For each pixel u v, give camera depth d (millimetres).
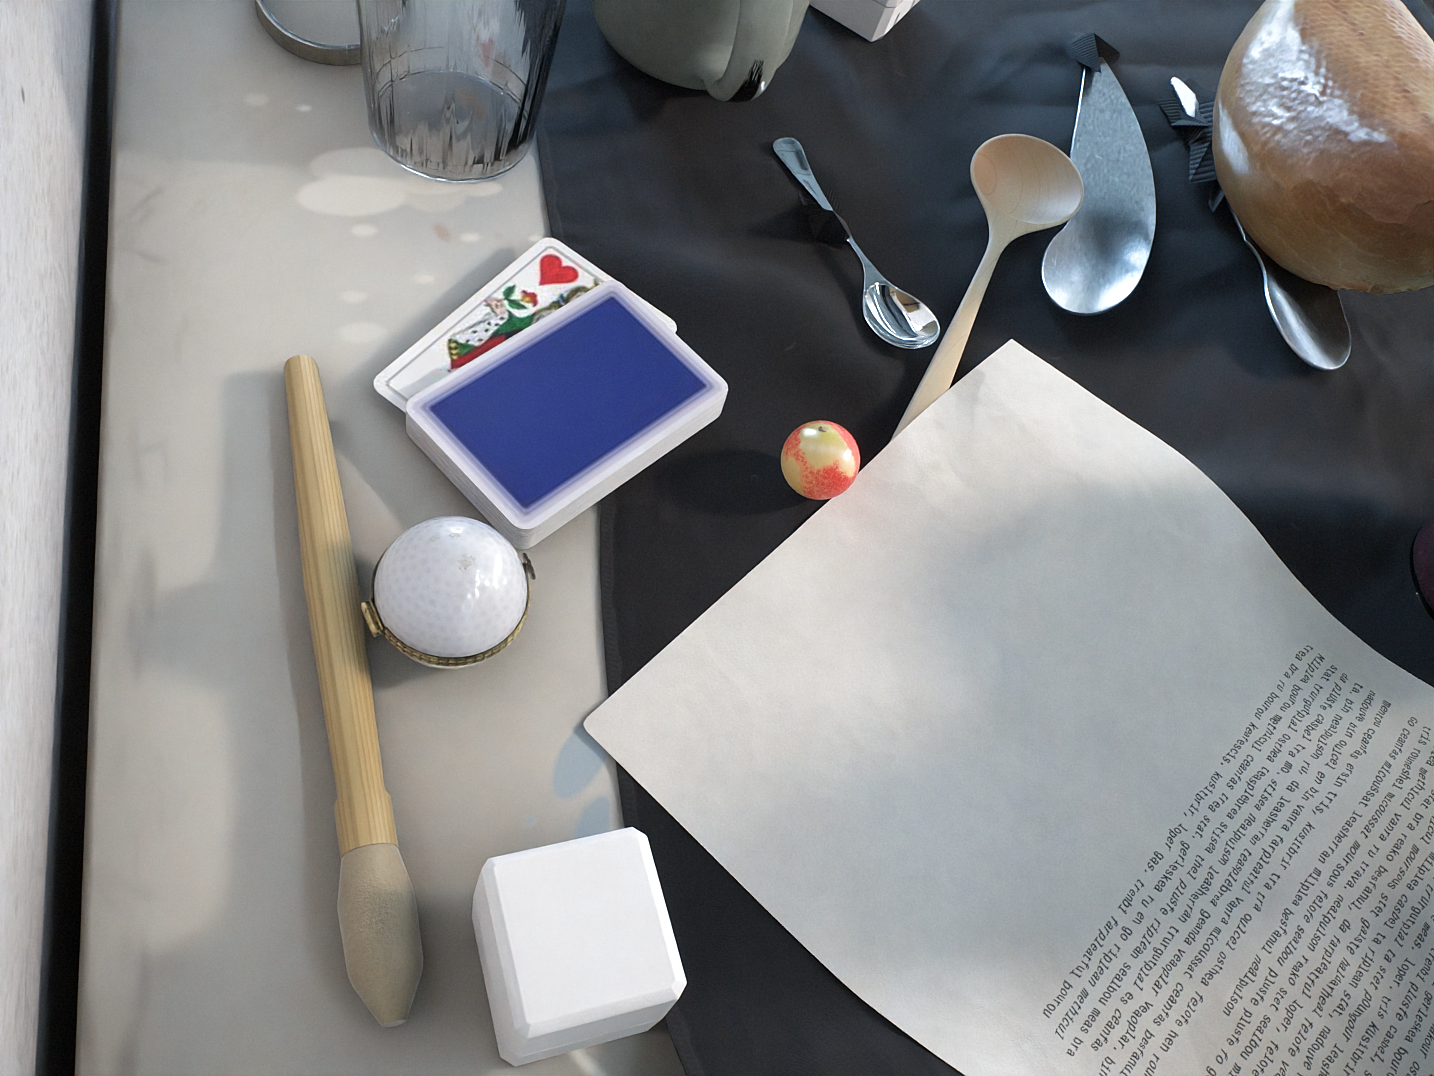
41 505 344
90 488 417
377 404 407
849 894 356
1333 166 451
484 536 350
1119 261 502
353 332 419
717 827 358
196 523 375
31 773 316
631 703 371
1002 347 460
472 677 368
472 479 386
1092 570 421
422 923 331
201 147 446
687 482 414
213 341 407
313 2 493
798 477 405
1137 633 418
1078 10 586
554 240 445
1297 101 468
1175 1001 359
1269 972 369
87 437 417
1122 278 495
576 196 468
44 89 381
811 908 352
